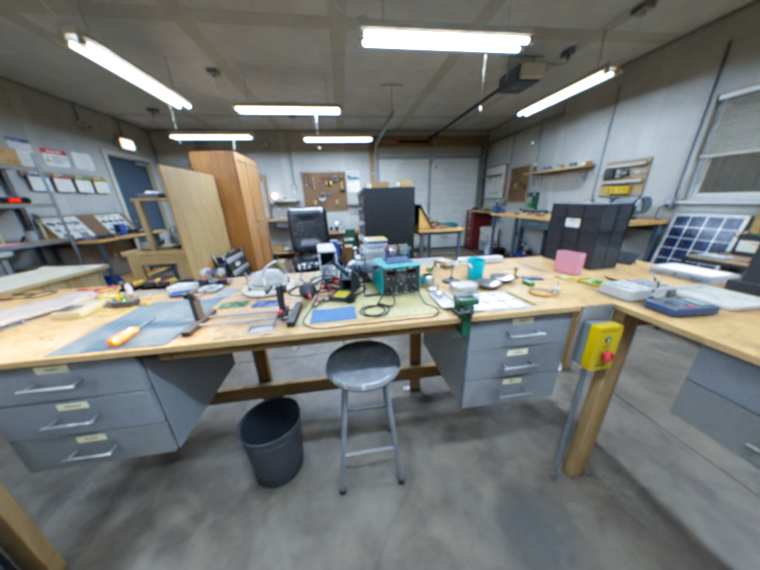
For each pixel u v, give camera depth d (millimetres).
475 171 5759
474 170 5748
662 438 1293
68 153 3317
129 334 727
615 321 876
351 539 949
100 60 1815
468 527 971
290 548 931
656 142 2671
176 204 2162
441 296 964
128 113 3877
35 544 828
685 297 814
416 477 1149
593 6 1983
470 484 1114
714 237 2266
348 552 914
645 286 879
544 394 998
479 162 5701
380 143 5335
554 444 1279
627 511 1005
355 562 889
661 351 1982
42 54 2357
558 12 2032
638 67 2779
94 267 2143
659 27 2276
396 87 3277
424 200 5814
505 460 1210
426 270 1294
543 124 4097
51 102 3172
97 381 717
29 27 2007
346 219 5770
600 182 3271
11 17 1901
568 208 1315
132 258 2197
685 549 896
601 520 980
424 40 1757
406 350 2106
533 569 859
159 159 4895
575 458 1087
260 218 3574
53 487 1168
